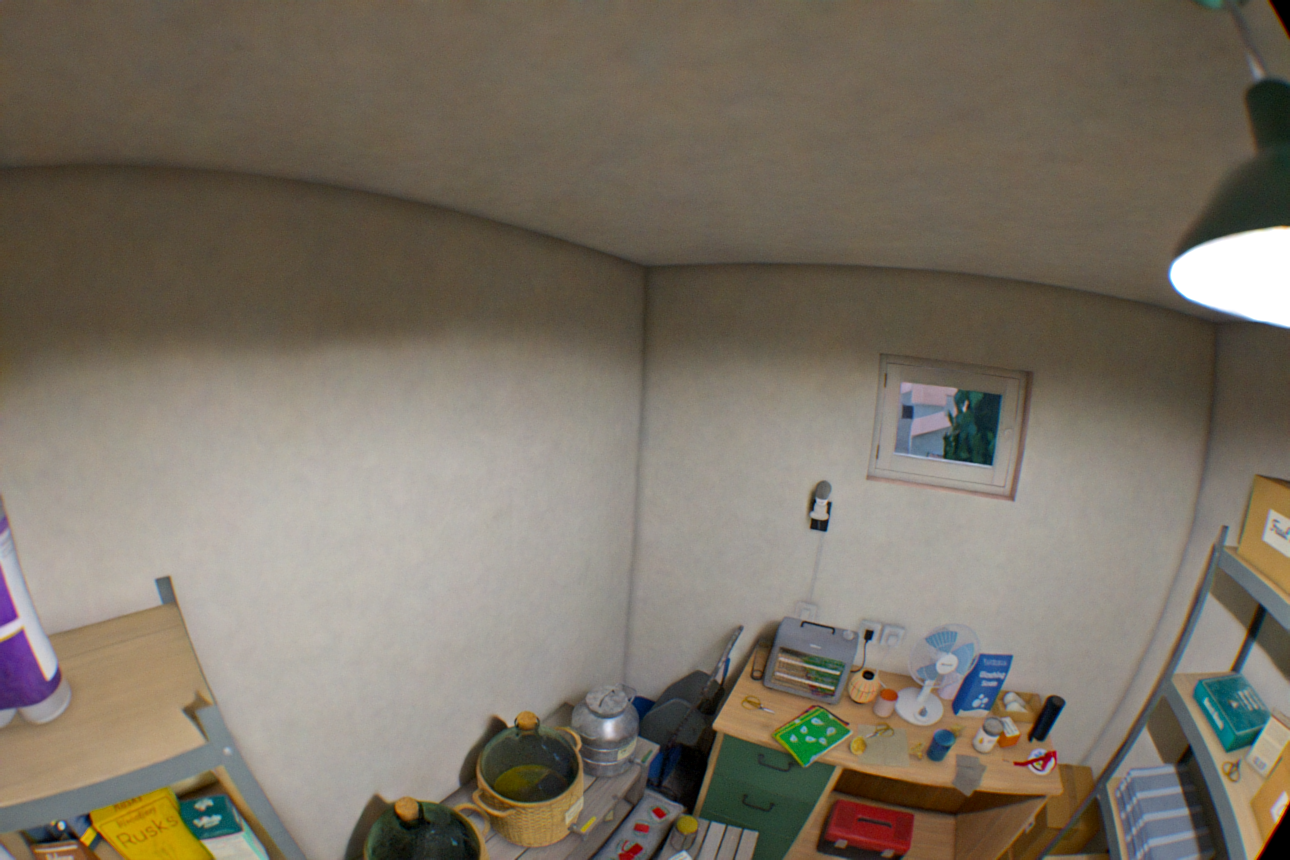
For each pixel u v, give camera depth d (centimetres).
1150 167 20.7
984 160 43.9
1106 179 30.4
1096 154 27.1
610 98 50.7
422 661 110.5
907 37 26.5
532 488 142.4
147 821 28.7
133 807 27.6
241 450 70.1
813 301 149.4
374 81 42.5
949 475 131.5
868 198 73.8
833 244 115.2
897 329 132.9
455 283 108.4
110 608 46.9
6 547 22.5
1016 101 27.7
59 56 13.8
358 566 93.6
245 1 22.1
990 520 117.3
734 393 171.9
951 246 90.8
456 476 116.3
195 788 48.6
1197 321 52.6
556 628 162.4
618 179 82.9
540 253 132.4
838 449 150.5
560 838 105.1
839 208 83.6
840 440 149.7
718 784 132.1
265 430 74.0
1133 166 23.4
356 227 83.9
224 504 67.6
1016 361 107.7
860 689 125.0
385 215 89.0
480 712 131.2
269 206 67.4
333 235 80.0
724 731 127.2
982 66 25.3
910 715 113.1
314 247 77.1
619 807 145.9
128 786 22.7
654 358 190.1
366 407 92.6
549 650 160.2
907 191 65.1
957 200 61.8
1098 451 88.9
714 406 177.3
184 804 34.7
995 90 27.9
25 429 34.5
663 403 190.2
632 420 190.8
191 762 30.8
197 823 33.7
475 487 122.3
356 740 92.0
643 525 202.8
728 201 91.0
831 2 25.5
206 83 32.2
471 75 44.2
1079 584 92.9
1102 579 86.1
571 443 156.9
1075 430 94.9
